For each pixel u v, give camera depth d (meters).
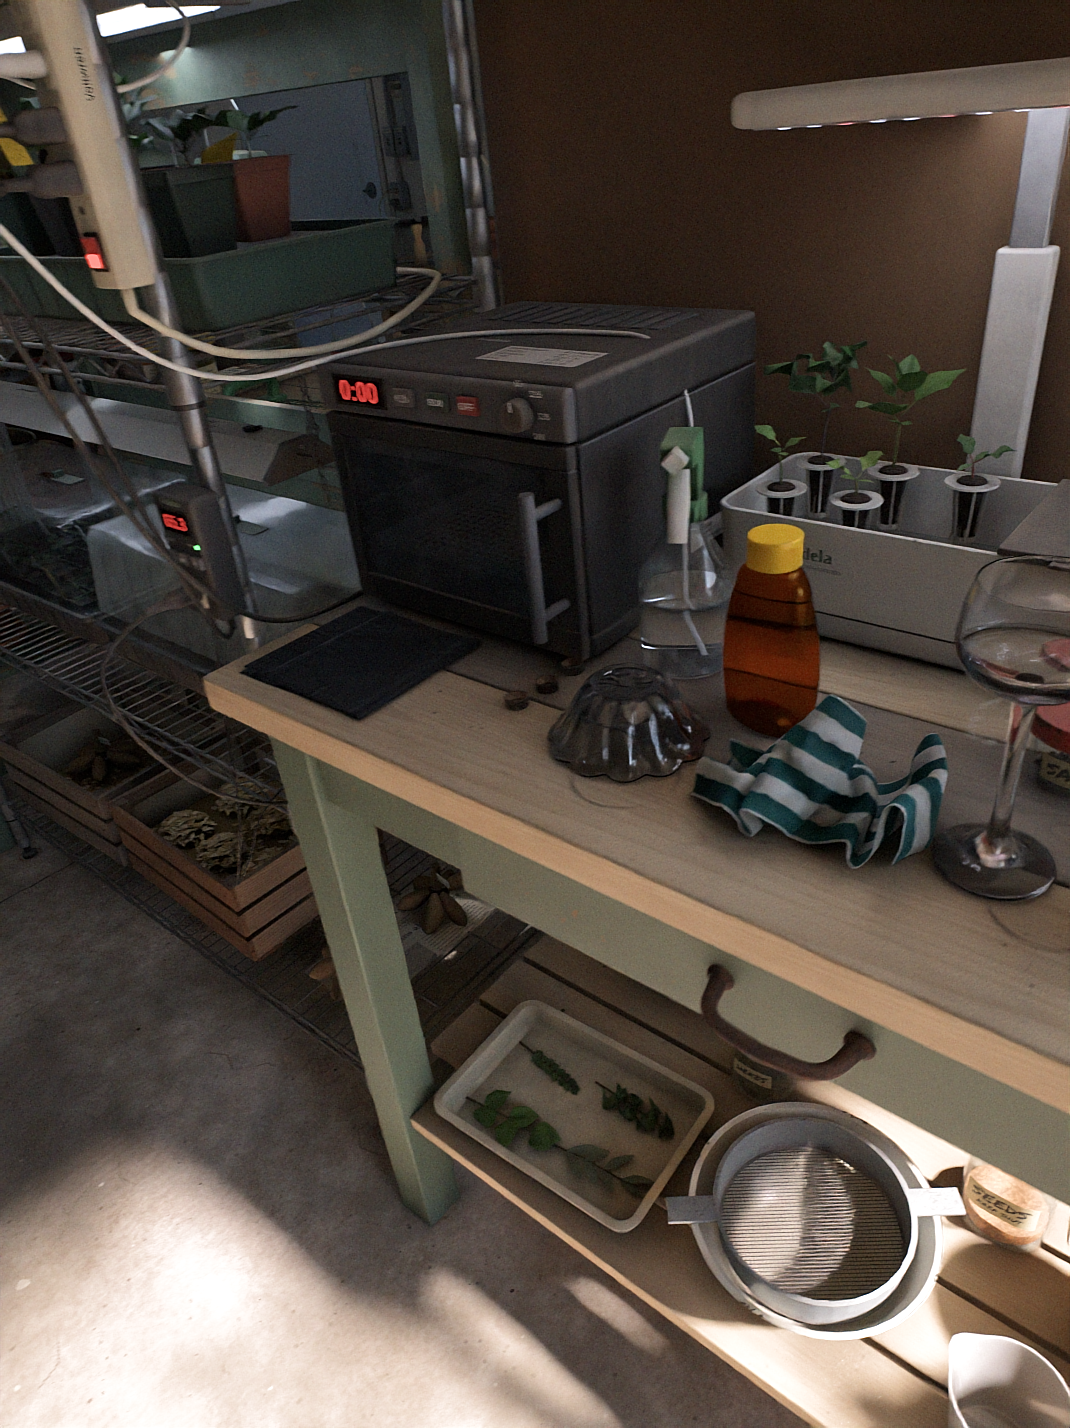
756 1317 0.999
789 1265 1.037
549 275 1.141
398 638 0.950
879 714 0.771
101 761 2.047
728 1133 1.095
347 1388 1.197
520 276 1.168
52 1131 1.552
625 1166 1.151
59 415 0.770
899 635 0.823
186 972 1.822
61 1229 1.409
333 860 1.003
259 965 1.820
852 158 0.878
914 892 0.602
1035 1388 0.924
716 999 0.650
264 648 0.971
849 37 0.835
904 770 0.707
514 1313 1.253
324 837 0.990
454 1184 1.373
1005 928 0.571
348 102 4.085
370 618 1.002
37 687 2.861
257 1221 1.392
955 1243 1.043
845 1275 1.023
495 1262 1.311
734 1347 0.977
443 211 1.197
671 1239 1.075
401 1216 1.378
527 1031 1.331
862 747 0.736
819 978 0.577
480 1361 1.209
